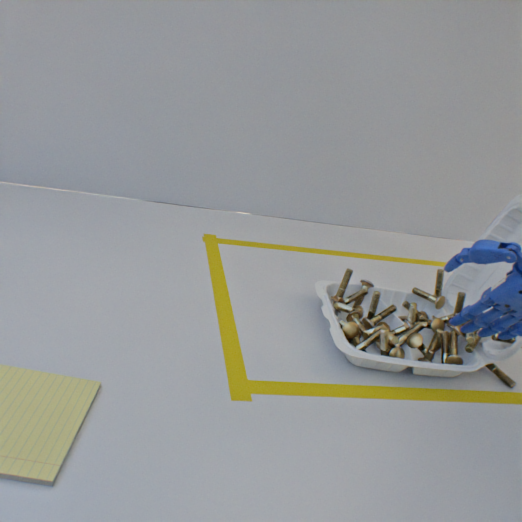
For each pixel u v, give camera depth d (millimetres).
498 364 733
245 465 474
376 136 1061
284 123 1014
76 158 974
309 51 958
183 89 950
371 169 1095
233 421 522
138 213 969
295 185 1081
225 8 898
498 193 1181
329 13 933
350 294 795
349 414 569
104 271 745
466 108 1067
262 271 852
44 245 780
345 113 1026
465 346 697
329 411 567
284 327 707
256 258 894
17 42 867
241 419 527
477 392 658
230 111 984
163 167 1012
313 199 1104
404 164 1103
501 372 691
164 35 901
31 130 936
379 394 613
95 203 971
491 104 1073
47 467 421
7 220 830
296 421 541
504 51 1024
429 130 1076
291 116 1010
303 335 698
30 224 834
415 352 713
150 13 881
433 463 526
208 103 970
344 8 933
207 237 932
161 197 1041
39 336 582
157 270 781
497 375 694
